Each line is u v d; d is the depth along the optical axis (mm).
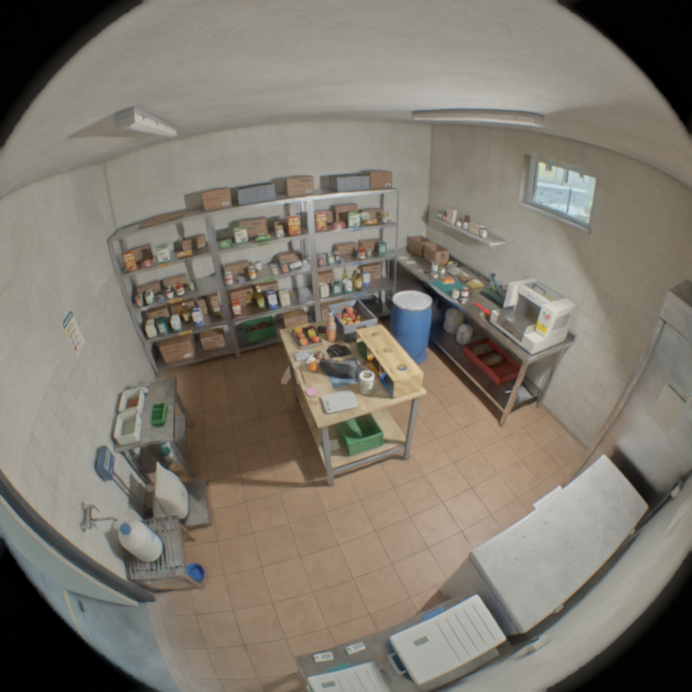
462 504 2374
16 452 869
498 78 676
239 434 3039
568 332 2676
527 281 2761
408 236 4542
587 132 1263
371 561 2034
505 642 1273
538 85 625
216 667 1221
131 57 285
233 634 1500
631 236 1804
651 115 335
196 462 2740
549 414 3087
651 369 1341
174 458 2530
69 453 1425
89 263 2251
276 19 322
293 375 3215
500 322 2778
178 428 2817
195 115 1339
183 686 919
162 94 671
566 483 2123
